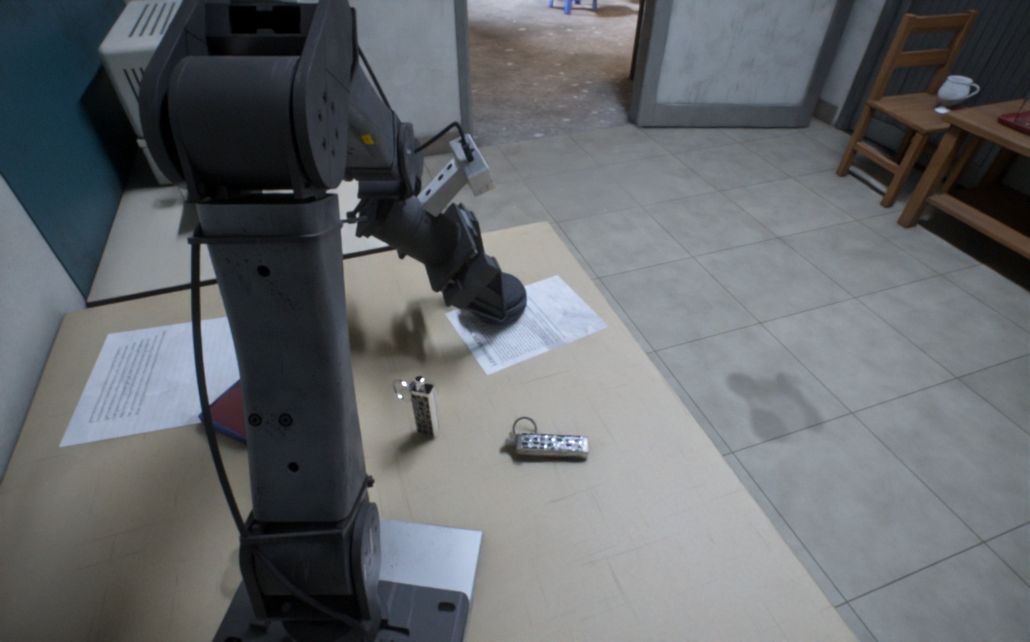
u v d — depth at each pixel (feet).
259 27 1.039
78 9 3.396
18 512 1.724
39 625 1.481
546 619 1.494
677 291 6.425
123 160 3.553
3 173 2.222
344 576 1.118
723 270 6.728
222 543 1.650
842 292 6.415
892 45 7.309
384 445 1.910
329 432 1.068
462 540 1.612
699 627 1.479
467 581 1.525
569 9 15.654
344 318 1.086
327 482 1.083
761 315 6.113
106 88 3.552
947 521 4.312
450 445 1.911
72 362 2.202
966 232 7.358
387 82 8.113
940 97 7.316
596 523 1.699
